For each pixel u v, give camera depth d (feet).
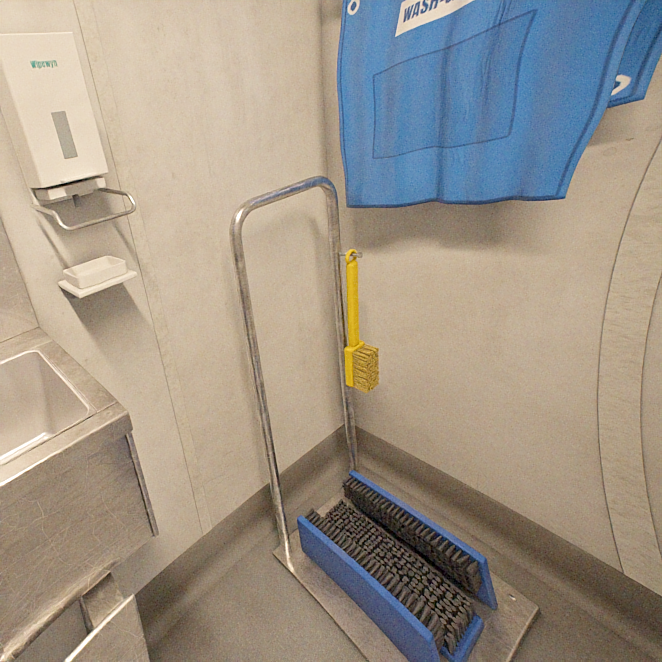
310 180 3.267
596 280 2.851
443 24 2.722
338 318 3.830
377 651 3.407
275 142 3.565
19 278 2.580
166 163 3.036
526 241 2.988
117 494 1.744
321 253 4.161
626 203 2.680
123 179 2.870
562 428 3.293
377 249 3.842
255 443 4.142
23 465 1.503
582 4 2.363
